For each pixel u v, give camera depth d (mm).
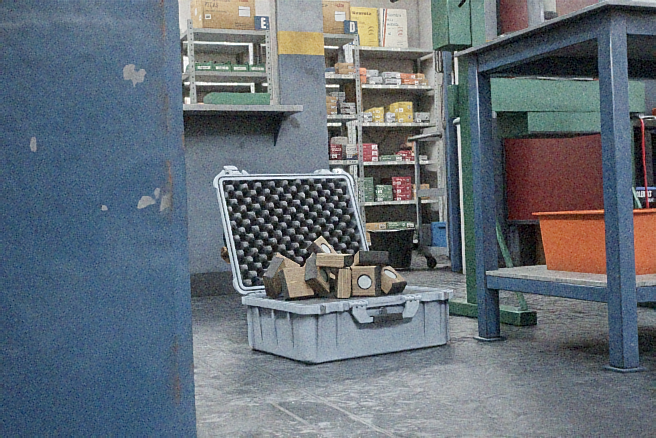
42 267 114
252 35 6220
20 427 112
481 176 2602
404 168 8543
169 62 121
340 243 2931
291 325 2391
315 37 4641
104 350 117
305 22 4619
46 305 114
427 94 8507
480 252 2619
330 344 2356
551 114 3167
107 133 117
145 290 119
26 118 113
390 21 8051
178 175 122
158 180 120
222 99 4253
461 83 3171
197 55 7759
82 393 115
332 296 2614
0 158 112
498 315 2621
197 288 4383
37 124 114
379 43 8059
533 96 3138
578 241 2407
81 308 115
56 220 114
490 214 2613
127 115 118
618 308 2066
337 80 6547
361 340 2408
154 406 119
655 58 2835
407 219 8551
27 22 113
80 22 116
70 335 115
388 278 2600
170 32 122
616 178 2057
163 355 120
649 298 2097
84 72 116
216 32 6087
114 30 117
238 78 6254
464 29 3076
